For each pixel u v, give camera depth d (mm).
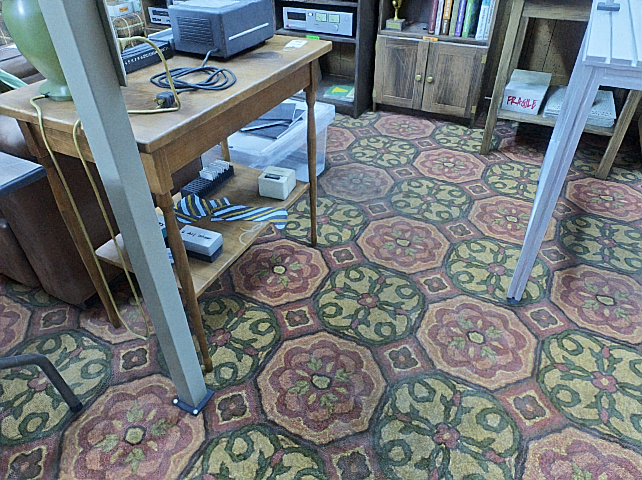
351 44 2858
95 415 1147
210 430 1112
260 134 1758
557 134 1877
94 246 1352
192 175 1663
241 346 1317
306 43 1255
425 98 2508
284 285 1521
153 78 1021
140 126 815
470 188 2005
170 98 874
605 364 1254
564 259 1612
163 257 886
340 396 1183
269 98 1136
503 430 1104
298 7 2470
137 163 762
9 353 1306
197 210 1376
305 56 1161
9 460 1058
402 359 1274
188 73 1031
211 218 1345
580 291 1483
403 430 1106
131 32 2926
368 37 2461
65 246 1262
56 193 1078
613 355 1278
